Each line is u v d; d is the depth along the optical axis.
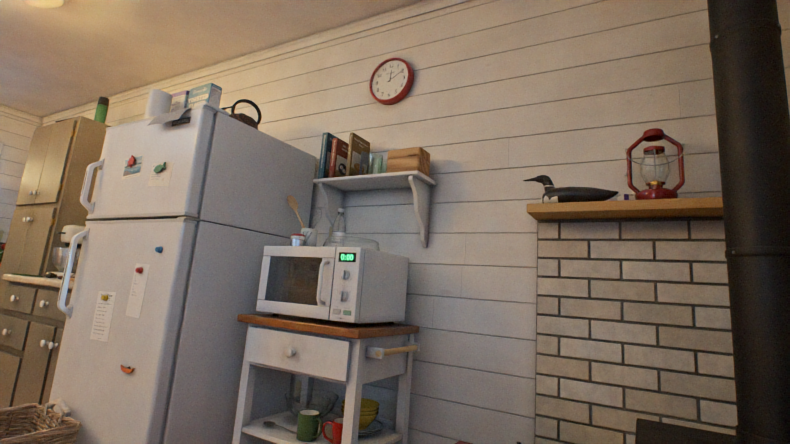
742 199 1.055
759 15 1.106
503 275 1.740
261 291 1.758
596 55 1.736
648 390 1.409
